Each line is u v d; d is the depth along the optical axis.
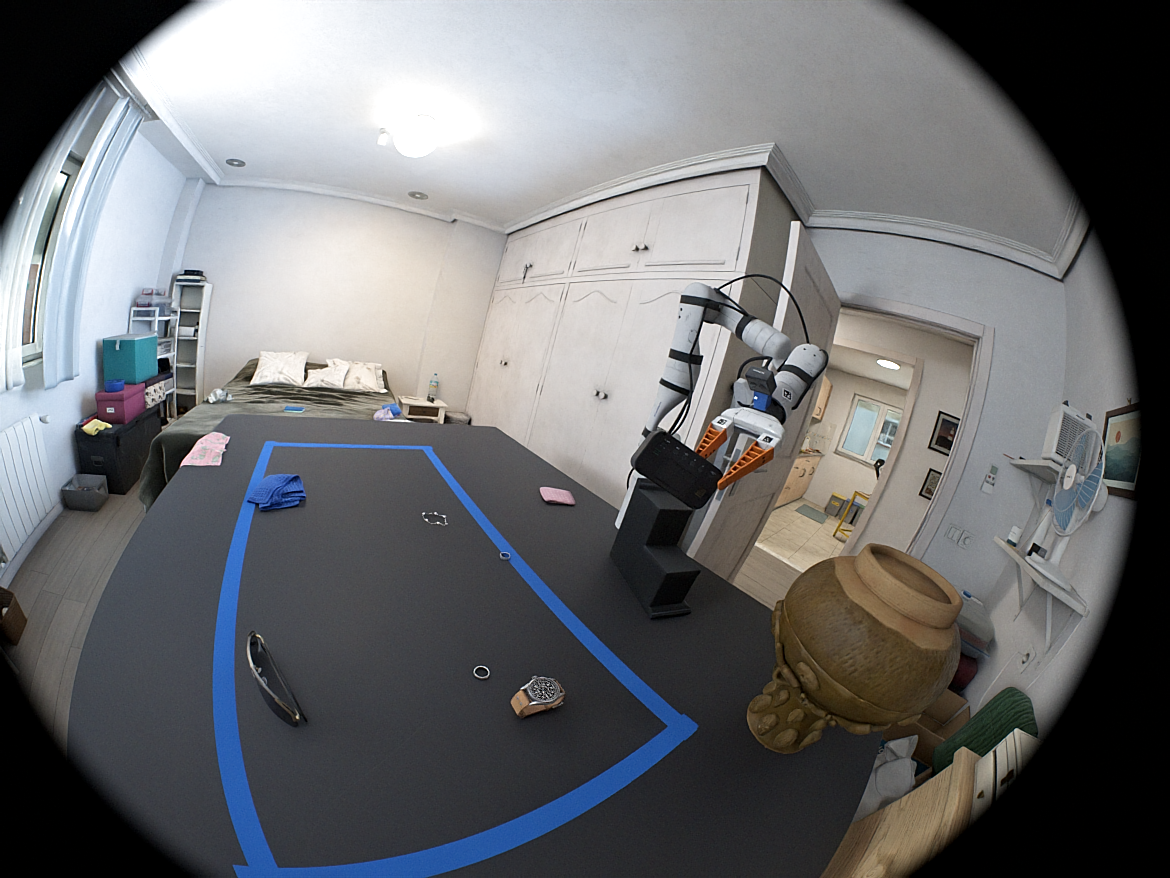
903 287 0.983
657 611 0.588
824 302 1.137
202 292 1.863
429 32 0.515
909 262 0.919
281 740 0.192
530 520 0.890
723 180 1.225
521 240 2.894
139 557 0.293
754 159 1.009
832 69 0.302
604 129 1.178
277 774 0.148
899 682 0.149
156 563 0.310
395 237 2.719
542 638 0.494
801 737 0.266
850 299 1.238
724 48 0.439
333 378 2.465
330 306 2.670
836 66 0.279
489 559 0.680
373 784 0.190
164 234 1.274
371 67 0.685
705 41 0.435
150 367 1.329
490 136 1.384
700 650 0.507
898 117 0.314
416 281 3.026
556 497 1.042
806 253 0.887
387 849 0.114
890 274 1.028
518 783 0.238
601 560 0.769
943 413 1.406
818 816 0.132
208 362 2.150
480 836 0.159
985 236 0.448
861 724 0.166
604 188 1.817
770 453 0.450
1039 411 0.408
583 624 0.545
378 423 1.381
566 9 0.408
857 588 0.258
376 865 0.089
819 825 0.116
